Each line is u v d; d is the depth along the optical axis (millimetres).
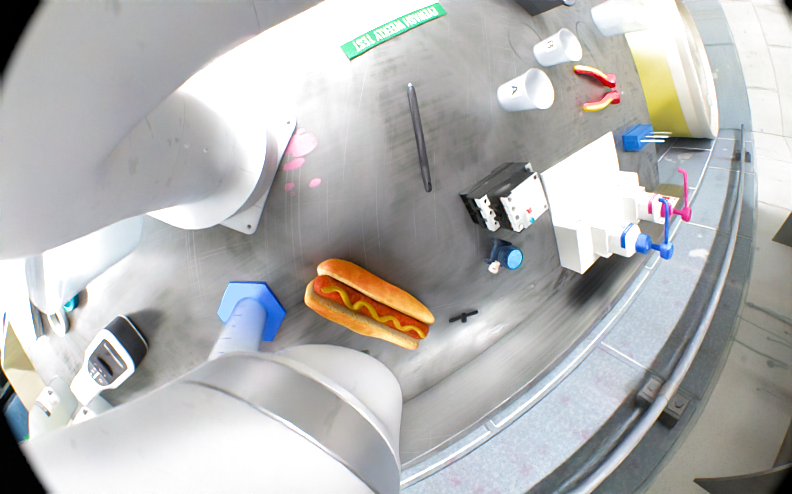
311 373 62
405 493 252
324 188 272
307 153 258
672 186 495
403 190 302
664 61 442
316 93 246
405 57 267
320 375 64
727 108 520
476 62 296
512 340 397
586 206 389
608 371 282
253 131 172
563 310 396
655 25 402
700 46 456
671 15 331
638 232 307
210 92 150
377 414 72
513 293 397
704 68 508
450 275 349
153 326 223
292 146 250
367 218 295
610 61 387
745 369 124
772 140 299
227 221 237
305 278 285
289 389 52
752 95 340
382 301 275
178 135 79
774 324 112
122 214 64
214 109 120
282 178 254
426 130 296
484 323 390
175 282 229
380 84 266
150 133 62
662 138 826
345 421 53
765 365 96
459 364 393
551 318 395
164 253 219
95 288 179
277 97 232
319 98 248
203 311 248
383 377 98
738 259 241
